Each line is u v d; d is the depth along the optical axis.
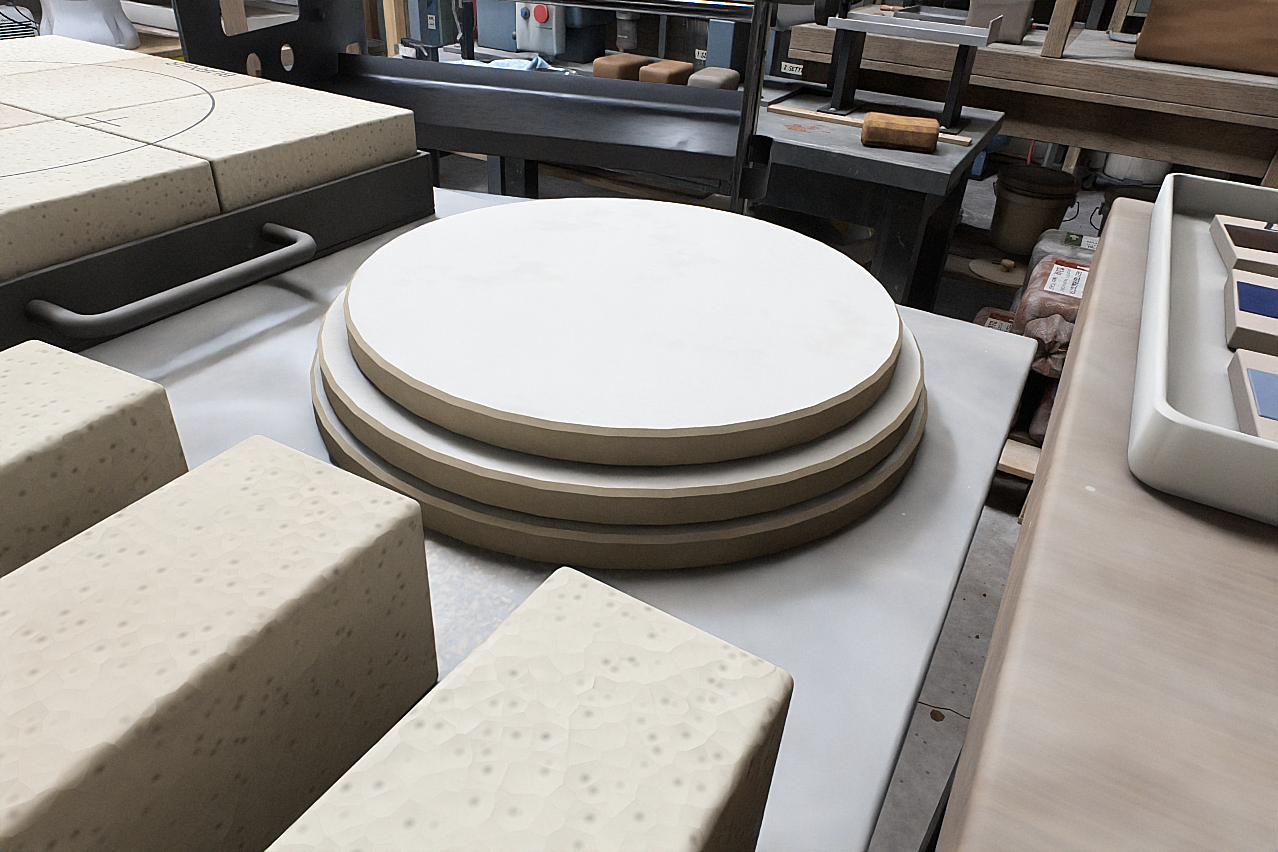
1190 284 0.297
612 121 1.135
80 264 0.364
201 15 0.983
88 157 0.401
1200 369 0.240
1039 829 0.120
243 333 0.400
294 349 0.389
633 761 0.144
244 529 0.188
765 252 0.405
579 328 0.324
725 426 0.272
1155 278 0.266
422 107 1.140
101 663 0.155
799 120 1.646
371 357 0.300
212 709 0.159
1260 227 0.331
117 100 0.495
